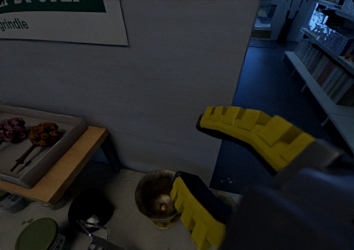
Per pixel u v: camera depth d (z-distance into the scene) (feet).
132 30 0.642
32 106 1.195
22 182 0.751
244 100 6.780
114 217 1.173
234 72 0.658
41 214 1.194
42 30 0.734
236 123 0.290
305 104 6.525
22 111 1.167
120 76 0.812
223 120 0.320
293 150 0.192
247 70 8.912
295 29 12.179
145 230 1.110
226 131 0.308
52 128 0.956
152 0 0.556
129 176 1.413
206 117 0.375
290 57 8.703
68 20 0.672
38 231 0.898
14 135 0.966
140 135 1.110
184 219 0.315
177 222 1.144
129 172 1.442
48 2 0.641
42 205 1.133
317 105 5.986
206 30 0.579
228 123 0.306
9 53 0.888
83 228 0.829
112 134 1.187
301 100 6.735
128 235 1.090
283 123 0.214
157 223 1.125
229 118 0.307
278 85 7.669
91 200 1.149
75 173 0.892
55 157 0.898
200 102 0.801
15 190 0.793
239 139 0.278
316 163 0.165
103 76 0.838
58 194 0.804
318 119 5.843
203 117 0.386
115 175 1.422
